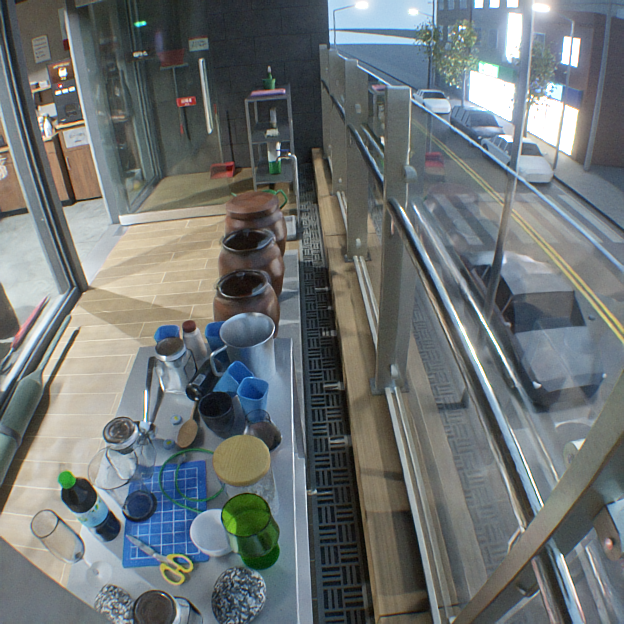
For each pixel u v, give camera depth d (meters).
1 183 4.121
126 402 1.059
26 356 2.255
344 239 2.965
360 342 2.107
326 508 1.610
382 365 1.767
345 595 1.310
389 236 1.412
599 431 0.347
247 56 4.160
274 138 3.883
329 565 1.405
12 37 1.836
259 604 0.630
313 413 2.008
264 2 3.818
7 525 1.467
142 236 3.603
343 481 1.707
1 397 1.992
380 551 1.276
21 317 2.715
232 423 0.975
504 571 0.545
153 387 1.102
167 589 0.677
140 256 3.307
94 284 3.008
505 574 0.540
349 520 1.563
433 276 0.964
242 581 0.652
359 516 1.562
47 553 1.390
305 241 3.342
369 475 1.516
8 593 0.053
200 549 0.700
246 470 0.694
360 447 1.619
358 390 1.858
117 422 0.831
